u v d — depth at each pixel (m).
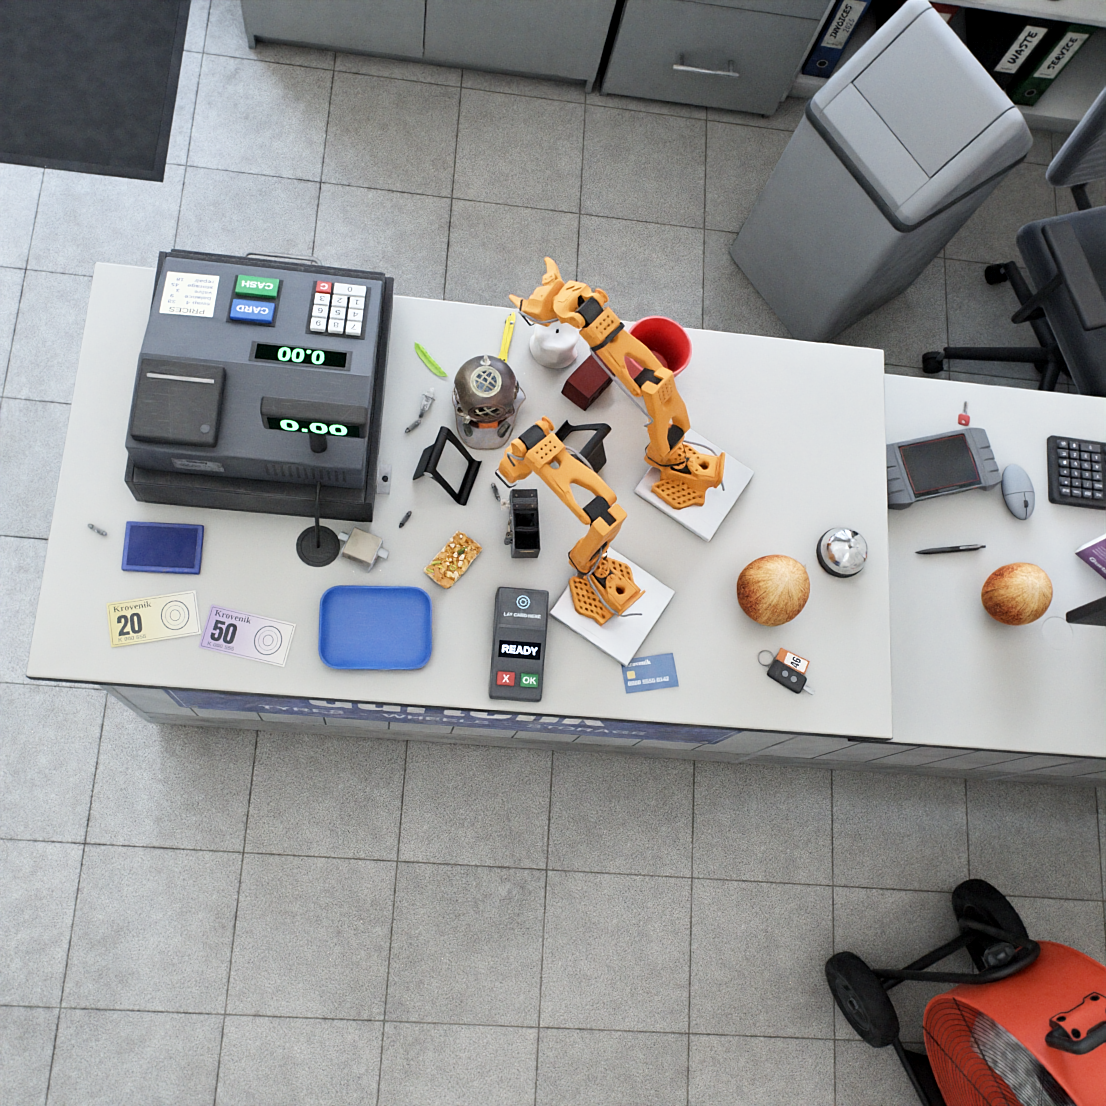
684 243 3.152
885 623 1.966
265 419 1.591
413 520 1.902
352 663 1.823
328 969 2.578
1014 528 2.233
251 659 1.810
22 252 2.897
